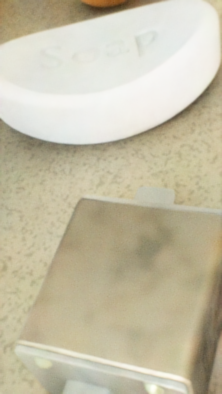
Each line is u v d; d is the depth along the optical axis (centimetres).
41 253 18.8
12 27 28.9
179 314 12.9
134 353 12.5
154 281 13.6
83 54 21.3
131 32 21.4
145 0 27.5
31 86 20.1
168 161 20.1
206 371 13.8
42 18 28.8
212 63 20.5
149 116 20.5
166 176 19.7
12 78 20.4
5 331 17.1
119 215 15.2
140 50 20.6
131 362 12.4
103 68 20.4
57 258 14.8
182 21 20.3
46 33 22.5
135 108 20.1
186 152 20.2
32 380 15.9
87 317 13.4
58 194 20.4
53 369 13.6
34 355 13.2
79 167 21.0
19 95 20.0
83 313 13.5
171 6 21.2
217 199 18.5
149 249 14.3
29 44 21.9
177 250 14.0
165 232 14.5
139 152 20.8
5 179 21.6
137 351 12.5
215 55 20.5
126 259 14.2
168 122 21.5
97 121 20.3
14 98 20.2
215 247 13.9
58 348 13.1
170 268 13.7
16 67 20.8
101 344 12.9
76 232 15.2
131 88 19.5
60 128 20.7
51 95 19.8
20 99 20.1
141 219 14.9
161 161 20.2
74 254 14.7
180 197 18.9
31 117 20.6
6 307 17.7
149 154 20.6
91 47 21.5
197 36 19.5
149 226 14.7
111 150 21.2
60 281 14.3
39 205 20.2
